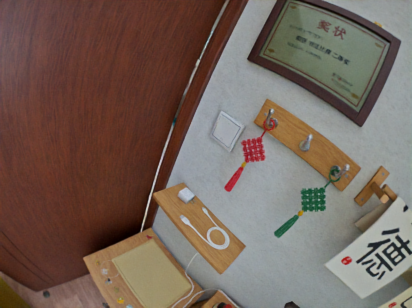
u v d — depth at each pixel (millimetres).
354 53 217
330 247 313
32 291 453
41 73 200
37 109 233
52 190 366
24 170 264
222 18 384
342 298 277
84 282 761
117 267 560
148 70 390
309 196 306
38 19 128
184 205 520
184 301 562
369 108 220
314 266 341
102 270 518
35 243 377
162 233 793
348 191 282
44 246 422
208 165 524
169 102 516
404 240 138
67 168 377
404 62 146
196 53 453
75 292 664
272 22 303
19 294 360
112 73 327
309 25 260
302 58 294
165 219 744
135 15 265
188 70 480
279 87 350
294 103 336
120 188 599
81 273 751
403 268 126
